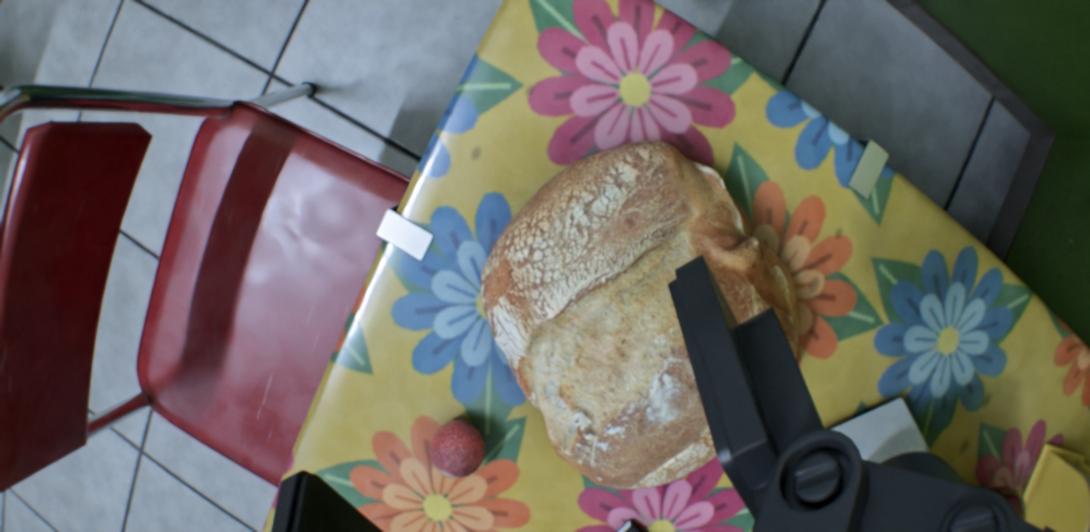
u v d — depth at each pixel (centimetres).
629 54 44.5
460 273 47.5
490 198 46.5
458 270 47.5
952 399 48.4
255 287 78.3
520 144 45.8
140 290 126.5
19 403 51.6
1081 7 66.1
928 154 117.5
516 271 40.8
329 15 116.0
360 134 119.9
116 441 133.4
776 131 45.1
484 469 50.1
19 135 120.8
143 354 81.0
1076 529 41.7
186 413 82.0
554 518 50.8
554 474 50.1
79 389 61.6
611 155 40.8
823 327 47.5
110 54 117.5
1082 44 73.5
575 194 40.1
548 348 40.2
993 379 48.0
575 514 50.6
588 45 44.4
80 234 54.0
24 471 53.8
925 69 114.4
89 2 115.3
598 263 38.1
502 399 49.1
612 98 45.1
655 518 50.6
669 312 37.6
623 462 41.2
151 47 117.3
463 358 48.6
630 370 38.1
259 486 133.6
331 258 77.4
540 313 39.2
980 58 105.4
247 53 117.4
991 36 94.9
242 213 76.7
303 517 13.0
